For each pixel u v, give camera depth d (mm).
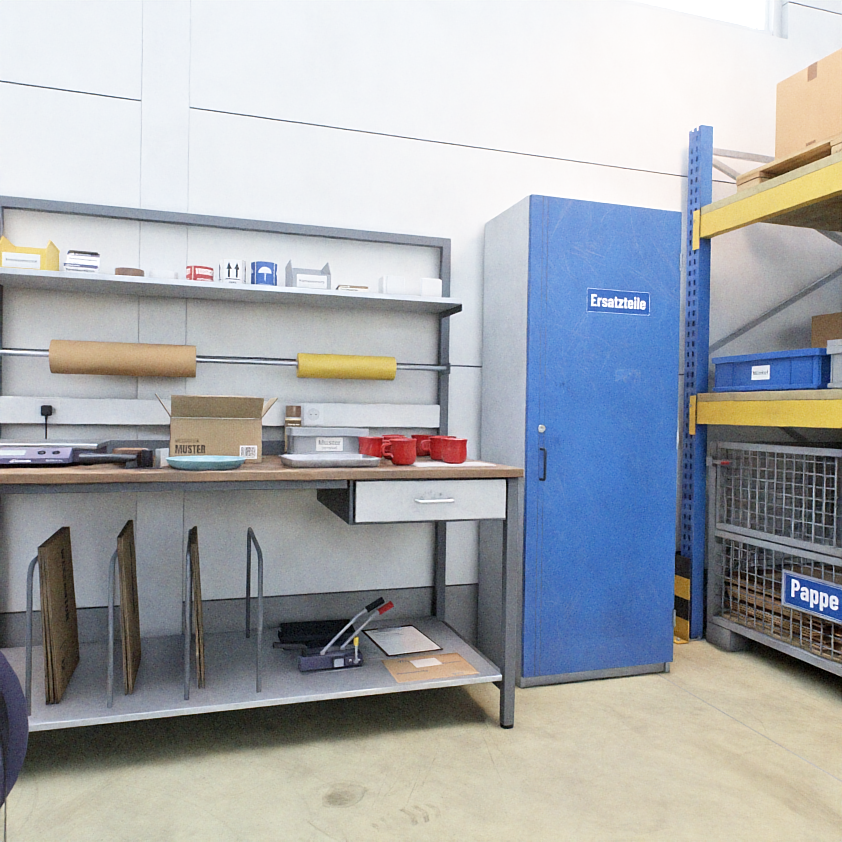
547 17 3292
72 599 2443
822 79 3018
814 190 2753
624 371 2864
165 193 2794
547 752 2247
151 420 2737
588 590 2827
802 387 2850
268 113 2914
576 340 2796
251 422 2407
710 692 2758
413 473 2266
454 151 3162
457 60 3161
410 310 3052
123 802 1923
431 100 3126
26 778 2038
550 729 2411
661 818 1889
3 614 2645
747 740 2353
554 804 1948
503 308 2967
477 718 2489
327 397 3003
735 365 3210
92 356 2536
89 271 2520
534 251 2735
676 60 3509
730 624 3238
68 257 2589
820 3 3779
